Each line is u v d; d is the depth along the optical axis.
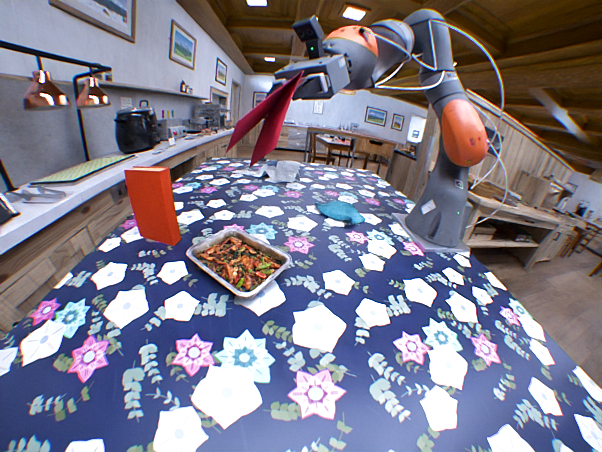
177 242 0.491
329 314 0.363
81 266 0.337
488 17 1.037
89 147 0.897
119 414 0.142
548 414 0.137
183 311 0.321
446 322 0.345
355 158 6.658
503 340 0.283
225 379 0.232
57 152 0.654
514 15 0.853
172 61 1.619
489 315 0.351
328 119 6.443
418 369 0.259
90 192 0.504
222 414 0.187
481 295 0.415
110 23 0.690
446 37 0.356
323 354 0.289
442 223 0.586
